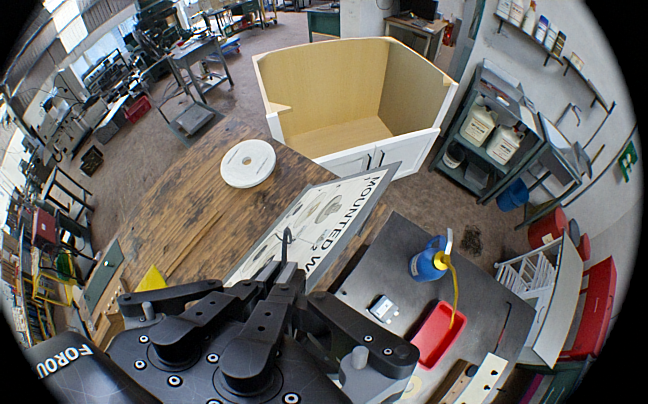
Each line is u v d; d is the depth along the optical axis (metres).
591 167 0.394
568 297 0.269
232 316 0.070
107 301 0.379
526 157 0.752
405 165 1.255
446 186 1.435
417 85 1.015
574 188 0.493
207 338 0.051
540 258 0.600
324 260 0.227
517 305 0.319
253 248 0.485
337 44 1.012
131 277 0.458
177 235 0.529
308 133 1.586
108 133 2.250
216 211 0.546
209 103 2.227
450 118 1.481
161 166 1.783
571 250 0.379
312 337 0.079
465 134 1.091
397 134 1.453
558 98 0.526
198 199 0.586
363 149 0.953
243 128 0.723
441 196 1.398
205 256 0.495
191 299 0.077
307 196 0.515
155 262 0.486
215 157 0.664
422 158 1.225
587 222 0.568
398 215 0.515
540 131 0.618
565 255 0.386
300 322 0.083
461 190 1.404
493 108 1.090
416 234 0.484
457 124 1.034
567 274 0.334
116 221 1.495
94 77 3.112
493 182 1.269
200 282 0.091
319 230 0.302
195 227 0.533
